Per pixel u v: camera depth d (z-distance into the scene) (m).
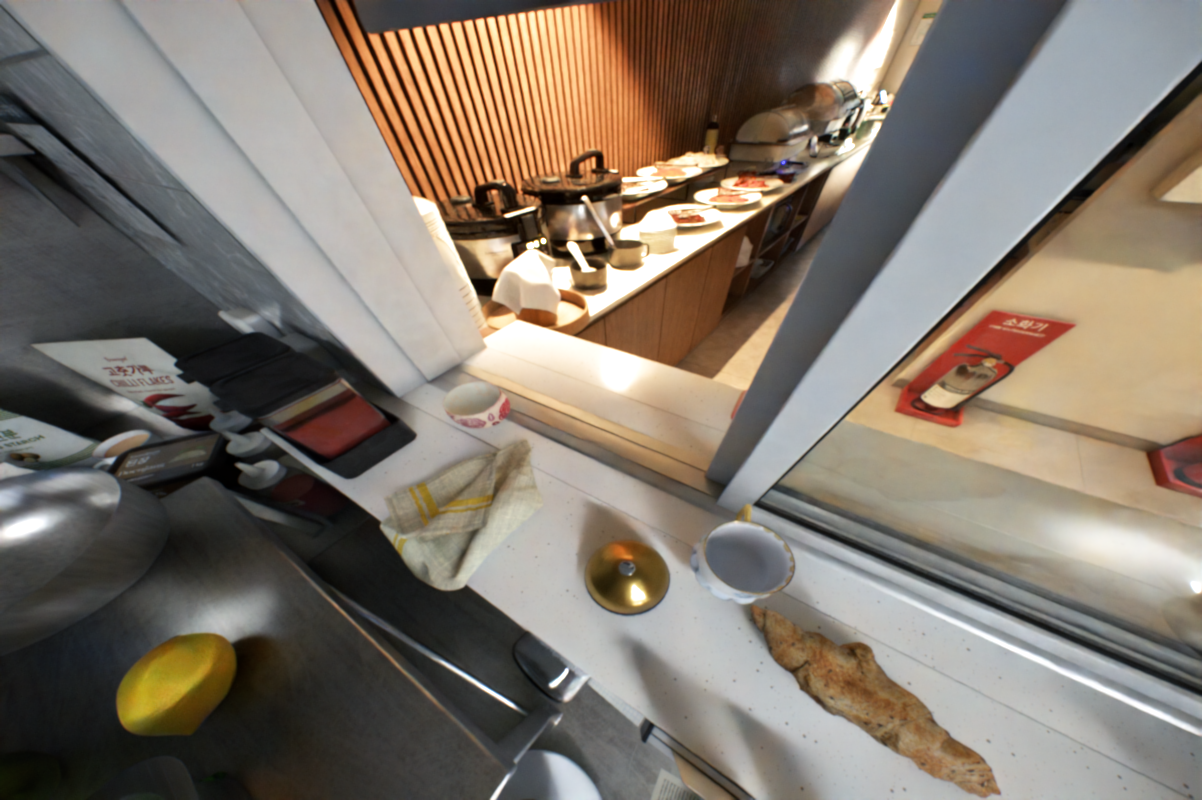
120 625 0.322
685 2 1.504
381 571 0.543
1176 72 0.083
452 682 0.440
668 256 1.356
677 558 0.382
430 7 0.317
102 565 0.287
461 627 0.483
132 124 0.272
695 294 1.732
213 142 0.306
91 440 0.705
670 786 0.369
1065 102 0.094
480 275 1.048
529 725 0.348
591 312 1.064
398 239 0.463
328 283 0.427
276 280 0.401
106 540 0.289
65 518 0.367
